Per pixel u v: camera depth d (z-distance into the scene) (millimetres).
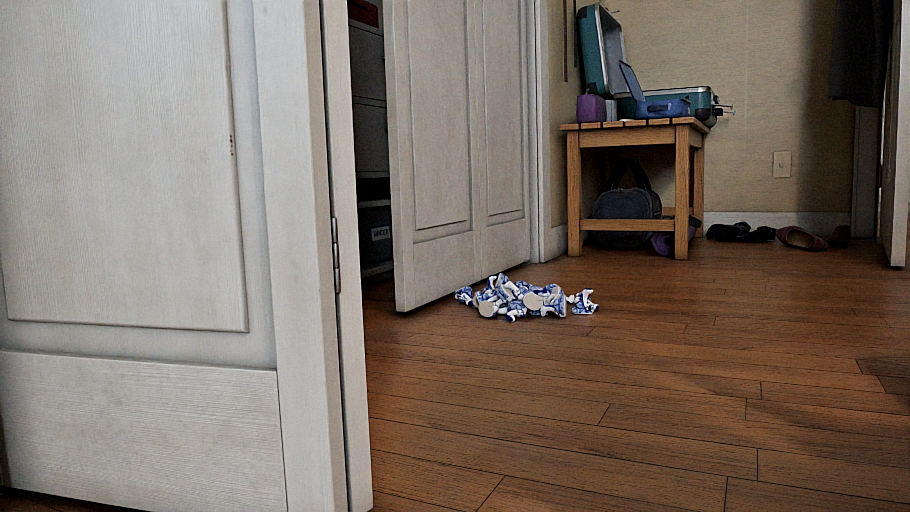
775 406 826
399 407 873
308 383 515
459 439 762
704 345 1122
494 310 1374
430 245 1512
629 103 2443
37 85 560
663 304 1468
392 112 1363
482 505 607
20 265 594
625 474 659
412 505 612
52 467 612
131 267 557
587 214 2815
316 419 518
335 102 519
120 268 560
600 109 2265
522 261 2114
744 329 1220
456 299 1608
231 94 511
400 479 665
